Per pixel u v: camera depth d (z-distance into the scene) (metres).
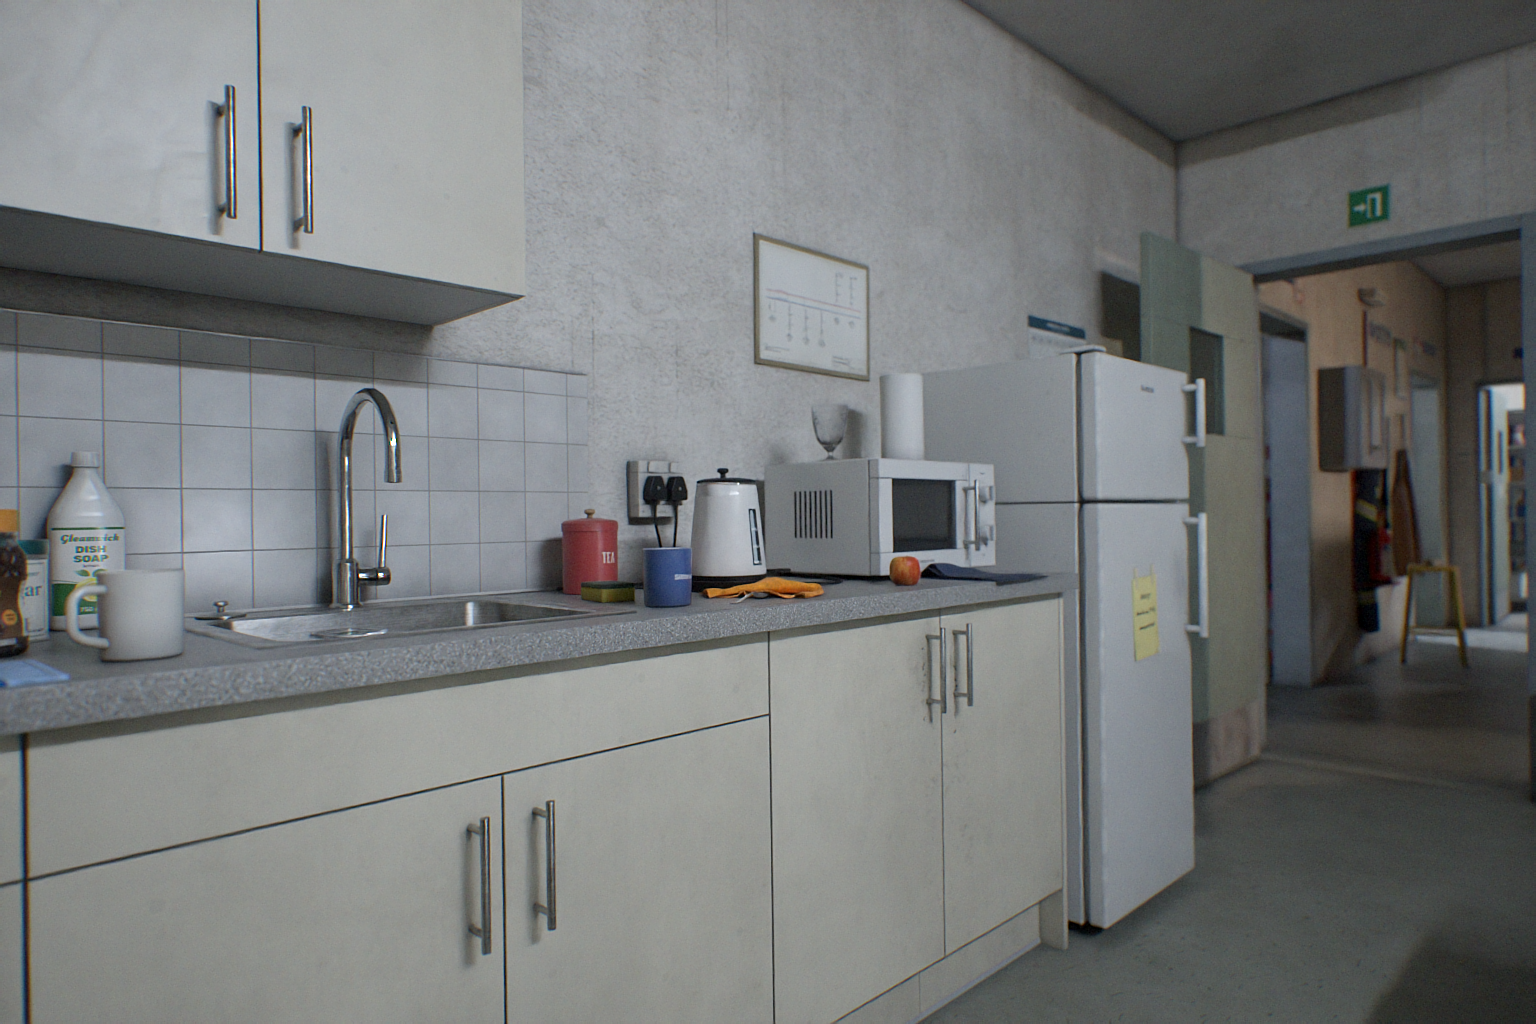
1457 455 8.440
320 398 1.638
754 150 2.401
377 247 1.388
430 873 1.176
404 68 1.420
